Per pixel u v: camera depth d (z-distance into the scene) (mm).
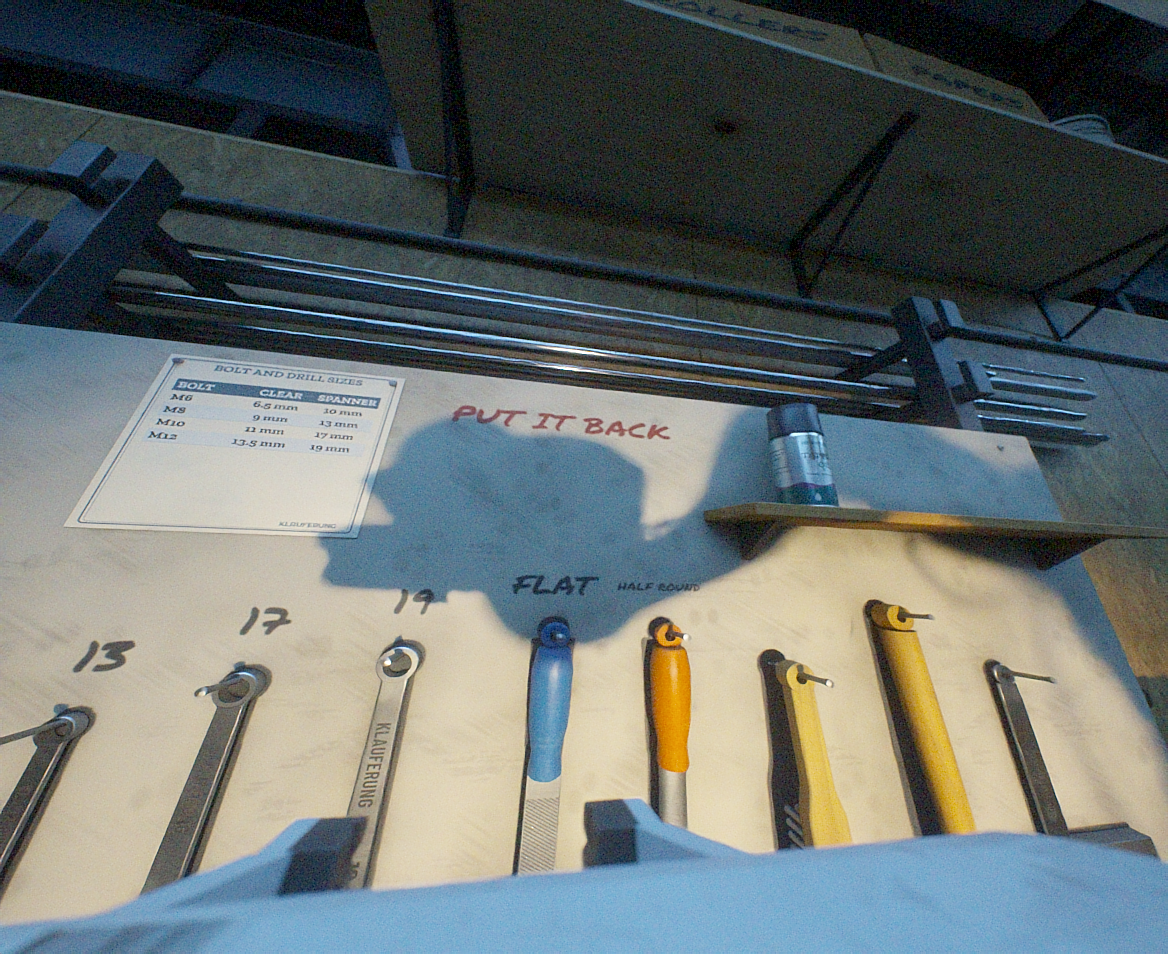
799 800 257
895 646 323
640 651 303
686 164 716
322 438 319
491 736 264
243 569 274
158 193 430
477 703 269
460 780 251
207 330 455
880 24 1073
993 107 617
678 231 831
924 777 307
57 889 202
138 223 414
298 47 948
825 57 562
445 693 268
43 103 638
